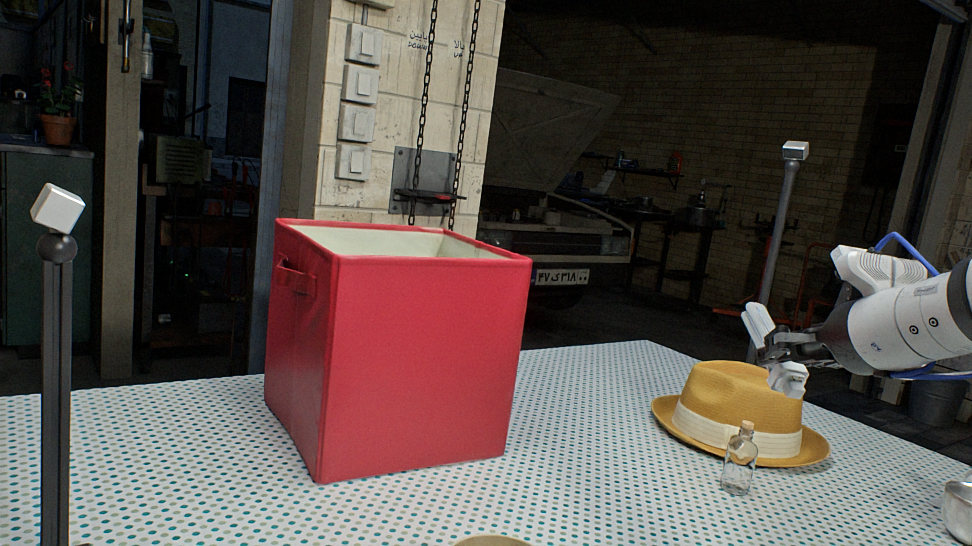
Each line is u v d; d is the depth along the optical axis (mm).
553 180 5385
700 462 1007
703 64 6429
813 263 5589
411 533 726
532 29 8434
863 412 3811
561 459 955
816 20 5551
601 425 1100
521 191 5383
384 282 775
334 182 1597
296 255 864
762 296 1391
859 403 3970
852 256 633
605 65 7446
